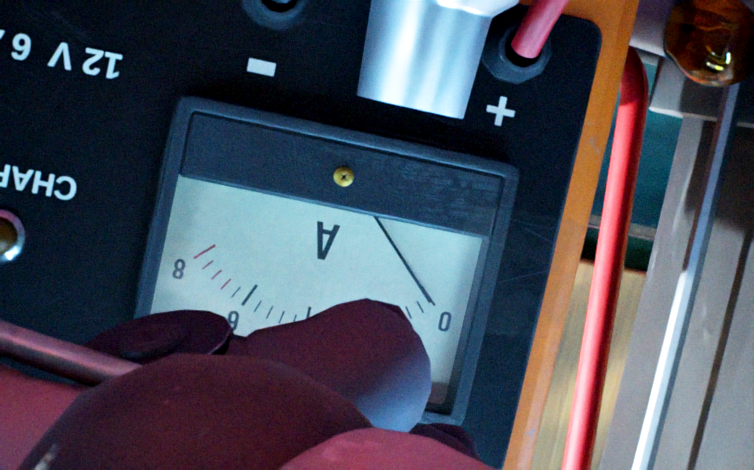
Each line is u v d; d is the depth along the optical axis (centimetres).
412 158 30.5
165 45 30.4
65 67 30.1
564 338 69.4
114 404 7.4
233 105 29.8
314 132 30.1
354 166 30.3
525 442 32.6
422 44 26.6
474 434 32.3
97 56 30.2
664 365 42.1
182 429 7.1
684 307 41.9
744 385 40.2
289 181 30.2
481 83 31.3
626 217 52.3
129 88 30.4
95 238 30.7
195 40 30.4
